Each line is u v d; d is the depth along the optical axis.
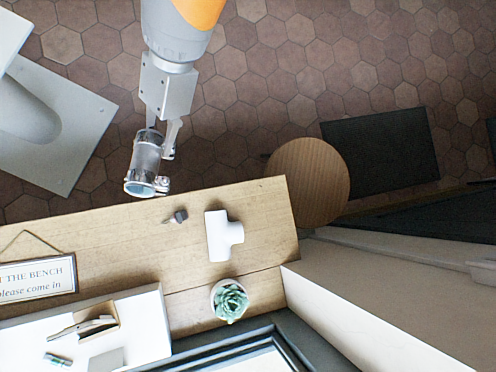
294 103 1.505
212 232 0.680
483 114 1.779
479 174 1.744
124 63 1.330
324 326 0.567
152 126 0.607
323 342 0.560
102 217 0.673
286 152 0.994
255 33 1.481
